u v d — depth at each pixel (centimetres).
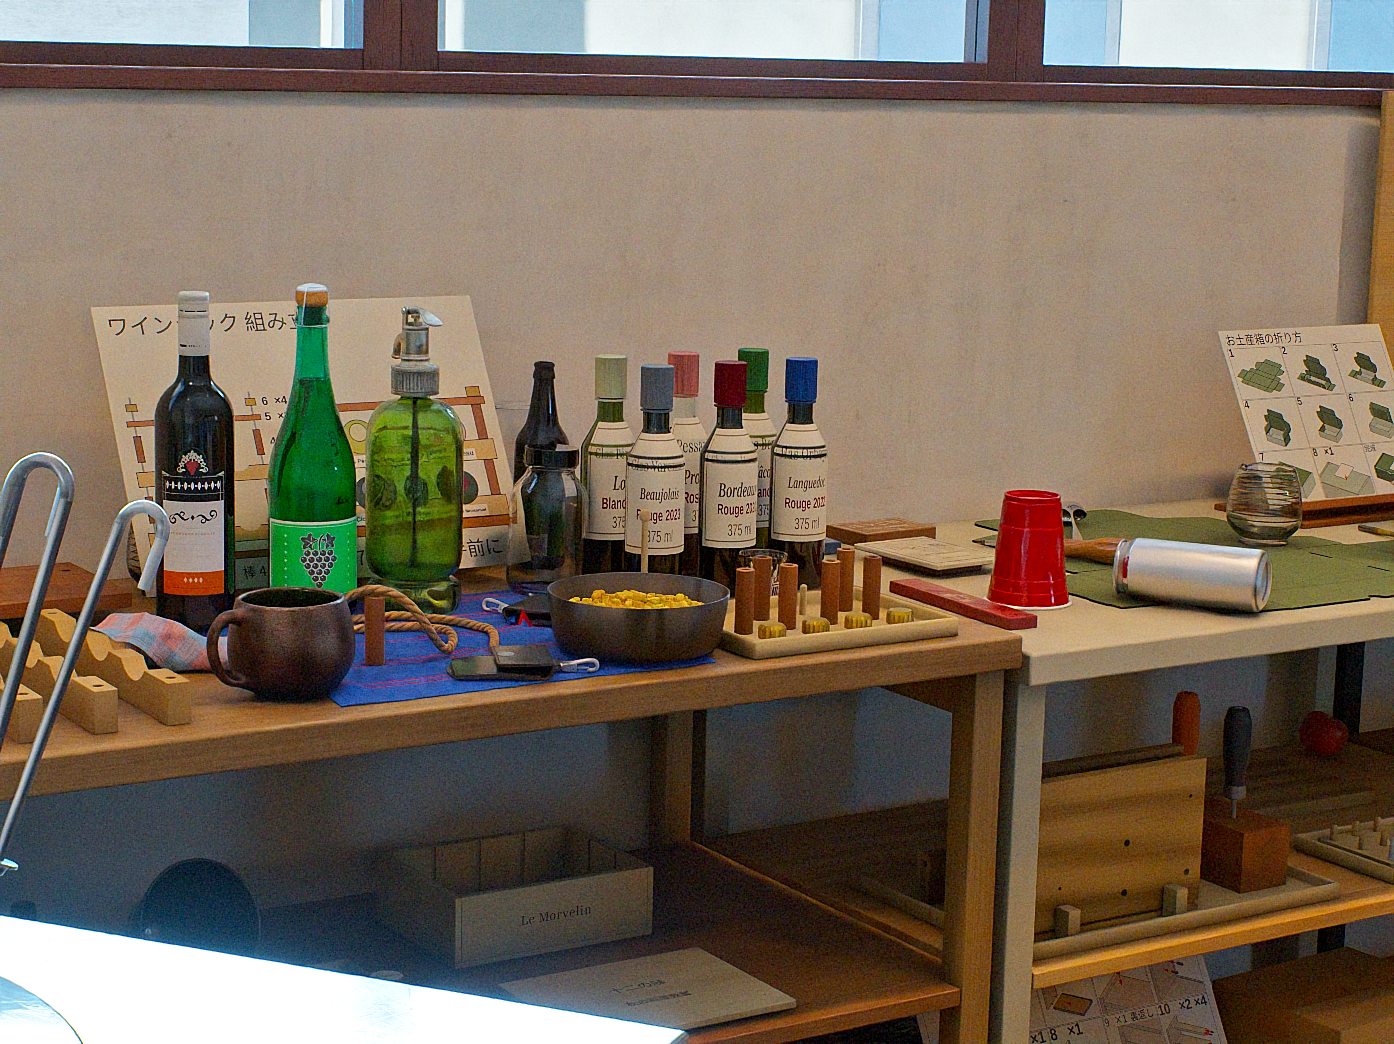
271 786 293.3
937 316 332.3
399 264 291.7
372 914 286.9
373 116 287.2
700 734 316.7
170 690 219.5
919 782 342.6
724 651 252.3
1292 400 346.6
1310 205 363.5
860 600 274.0
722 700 244.5
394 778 301.4
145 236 275.7
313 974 146.6
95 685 218.3
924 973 272.8
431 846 286.5
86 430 275.6
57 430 273.9
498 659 238.7
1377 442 351.8
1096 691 356.5
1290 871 306.1
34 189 268.7
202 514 251.4
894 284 328.0
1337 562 314.4
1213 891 300.4
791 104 315.7
